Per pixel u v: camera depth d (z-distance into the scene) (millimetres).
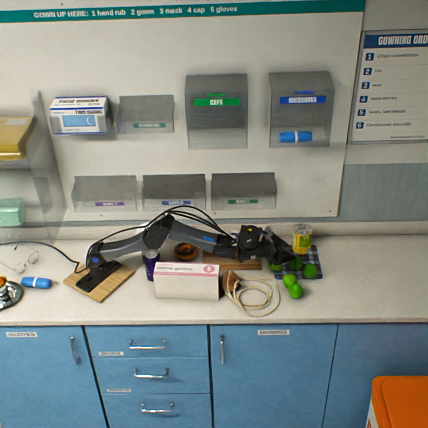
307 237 2243
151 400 2378
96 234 2406
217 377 2271
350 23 1839
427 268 2202
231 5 1811
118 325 2094
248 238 1933
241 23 1847
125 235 2406
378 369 2217
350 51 1896
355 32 1857
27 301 2144
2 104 2046
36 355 2212
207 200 2288
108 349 2180
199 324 2080
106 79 1978
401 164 2177
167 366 2236
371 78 1962
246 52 1907
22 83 1994
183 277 2049
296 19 1835
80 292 2167
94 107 1945
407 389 2091
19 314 2092
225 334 2111
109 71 1959
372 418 2181
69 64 1947
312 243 2348
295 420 2443
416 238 2347
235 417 2440
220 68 1943
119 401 2387
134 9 1826
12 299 2130
